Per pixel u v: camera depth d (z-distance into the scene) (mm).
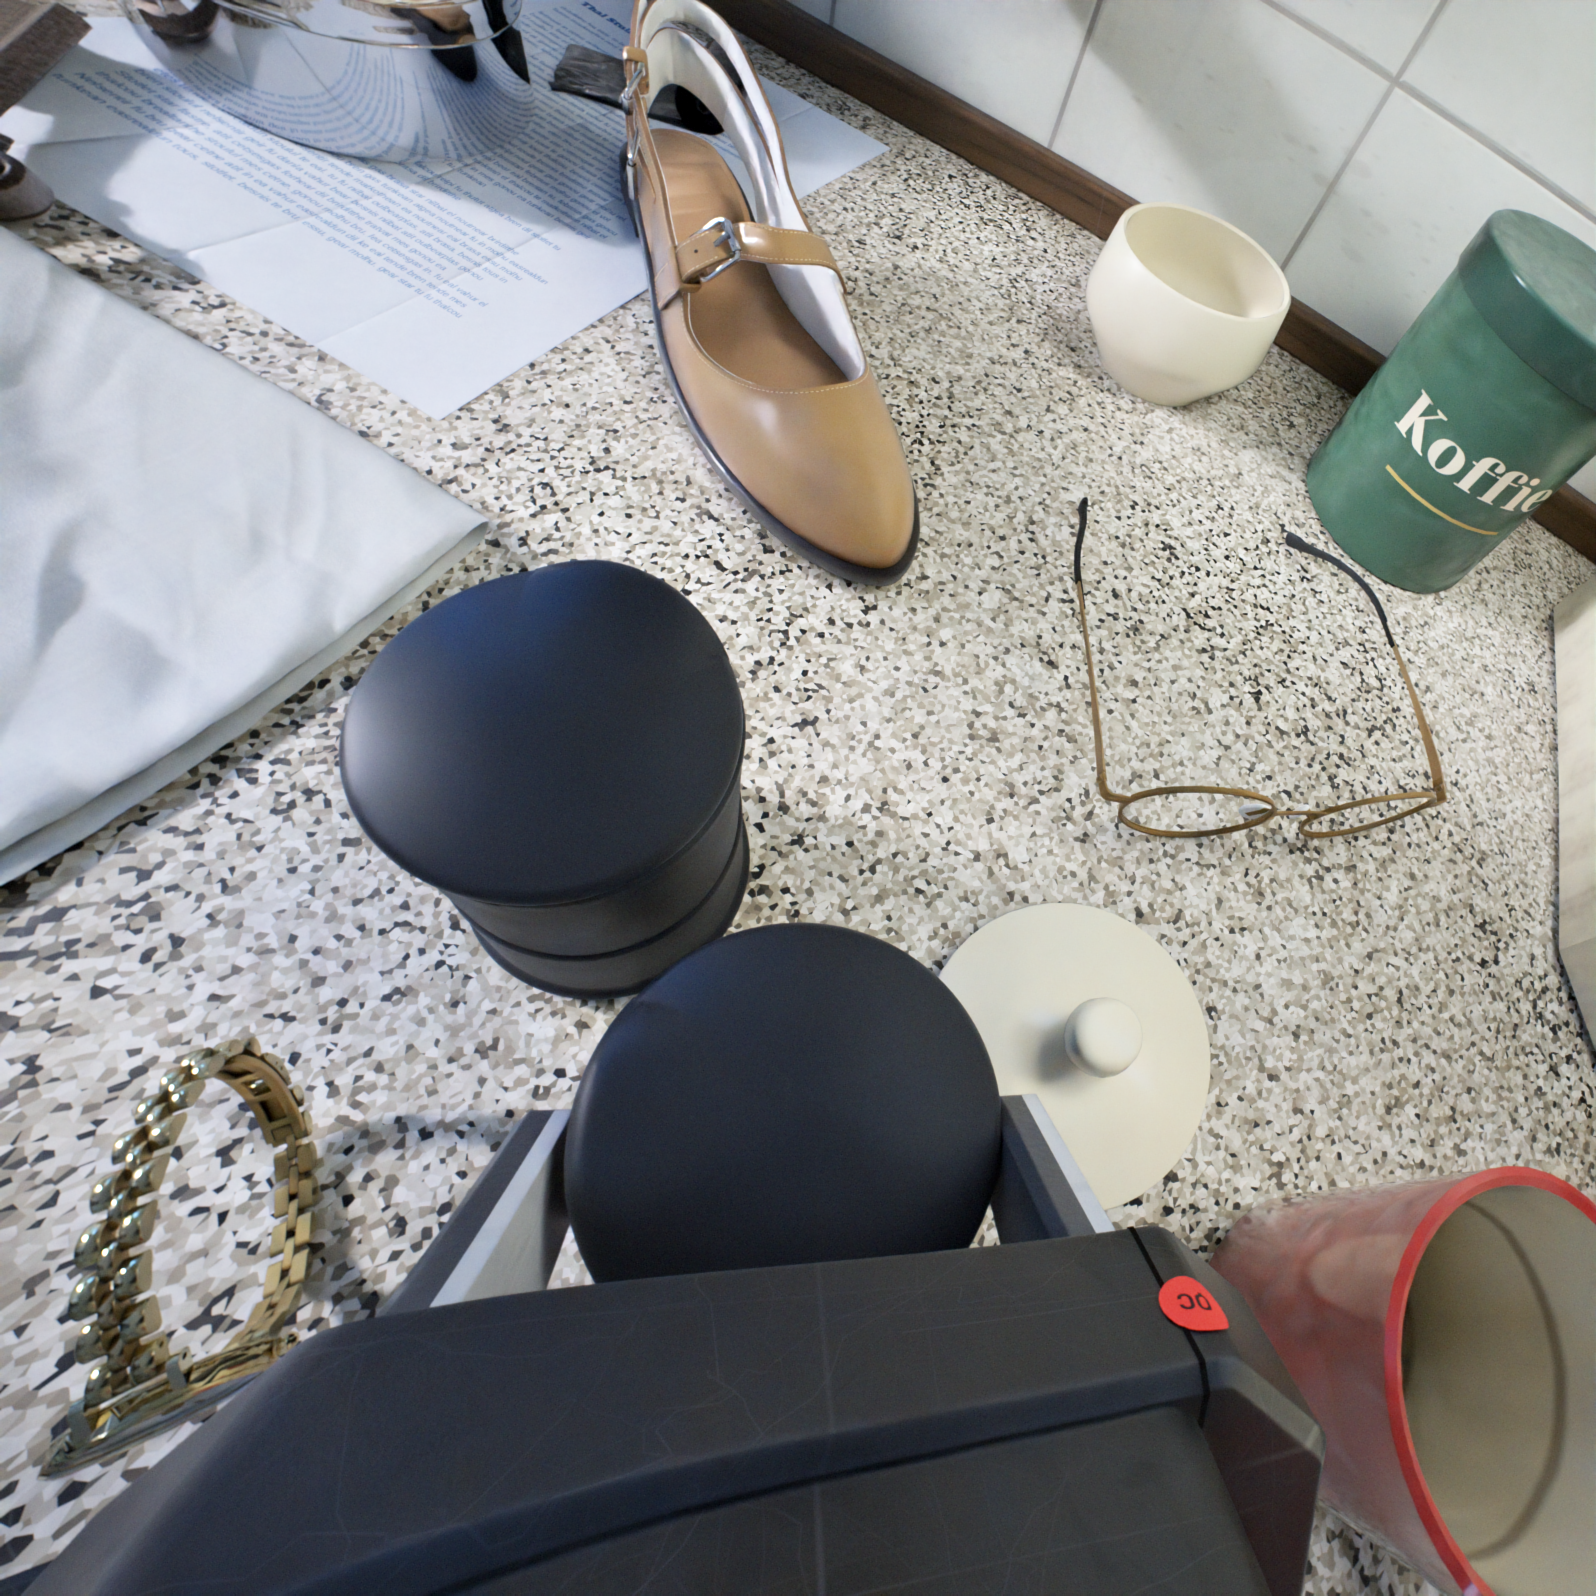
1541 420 332
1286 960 298
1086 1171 228
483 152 345
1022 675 317
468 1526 63
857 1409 75
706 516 301
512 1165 119
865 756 279
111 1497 153
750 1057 137
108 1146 170
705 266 282
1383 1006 303
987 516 349
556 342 313
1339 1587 208
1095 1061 219
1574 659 422
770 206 334
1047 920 264
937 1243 136
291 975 192
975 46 442
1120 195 467
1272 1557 90
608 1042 131
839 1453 72
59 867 188
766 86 450
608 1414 72
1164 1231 106
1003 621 326
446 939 208
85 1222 165
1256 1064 275
